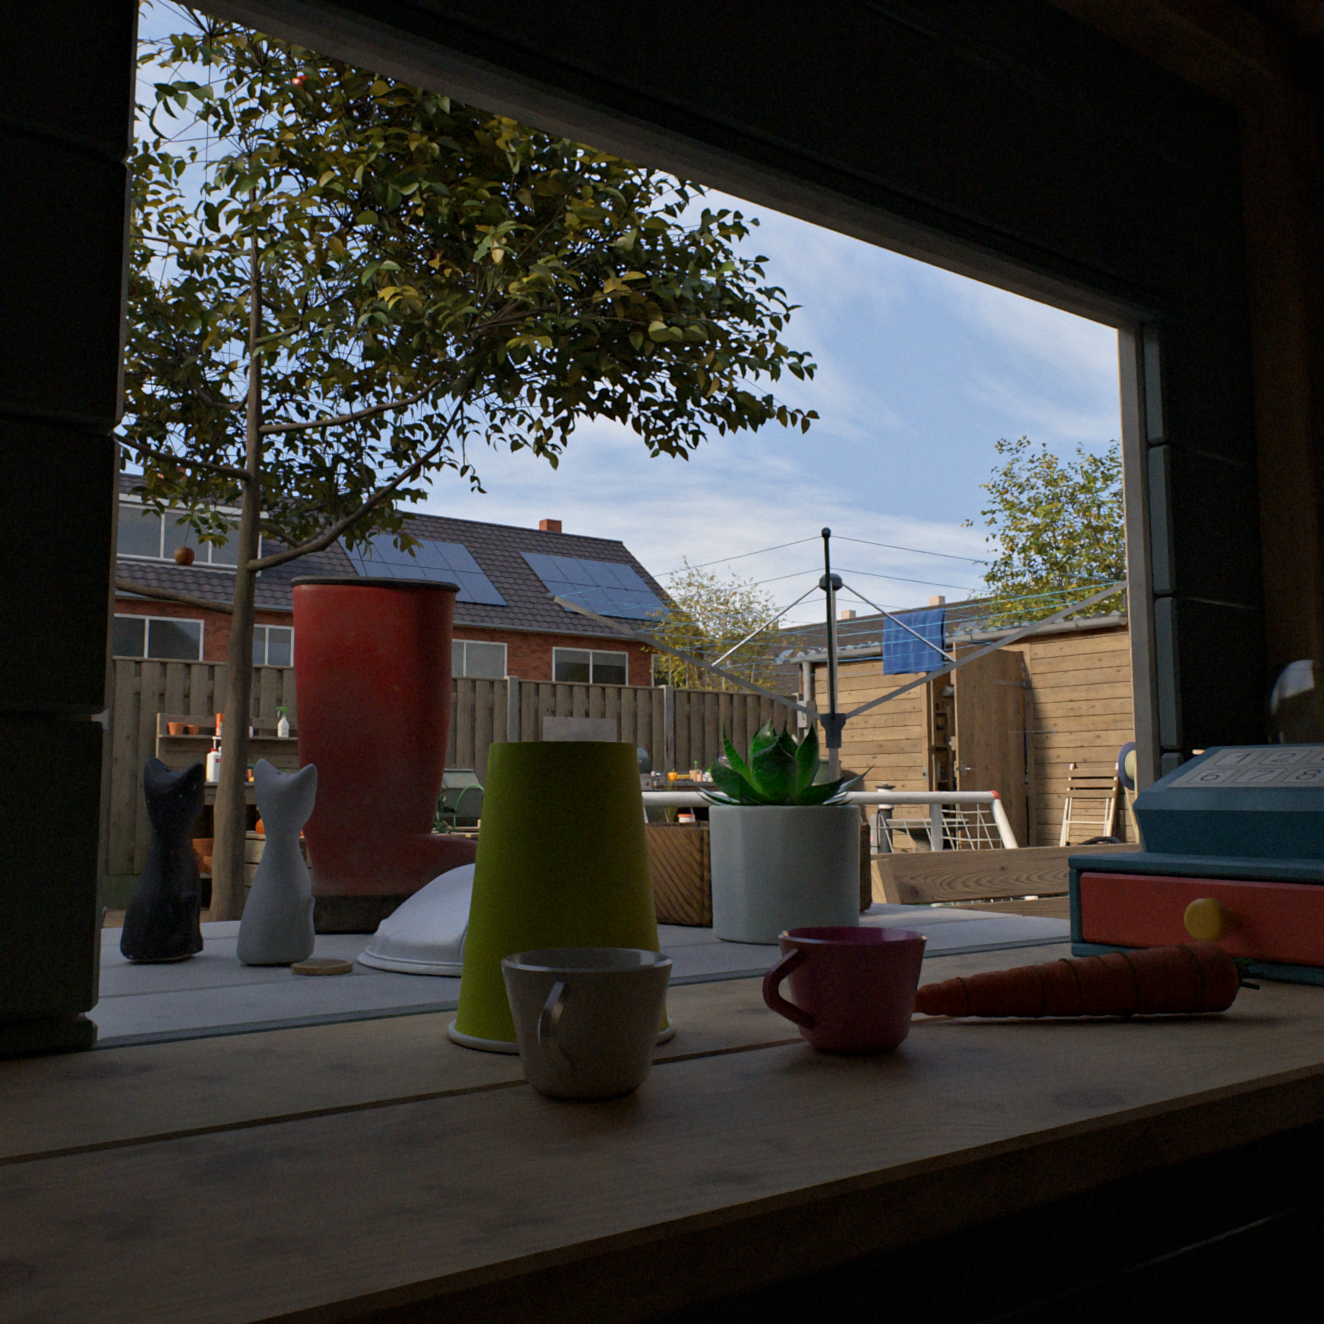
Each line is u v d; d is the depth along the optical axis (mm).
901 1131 365
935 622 6333
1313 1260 935
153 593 3764
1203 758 810
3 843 470
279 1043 493
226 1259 265
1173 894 695
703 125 701
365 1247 272
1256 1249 917
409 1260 265
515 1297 262
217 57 3234
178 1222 288
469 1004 491
